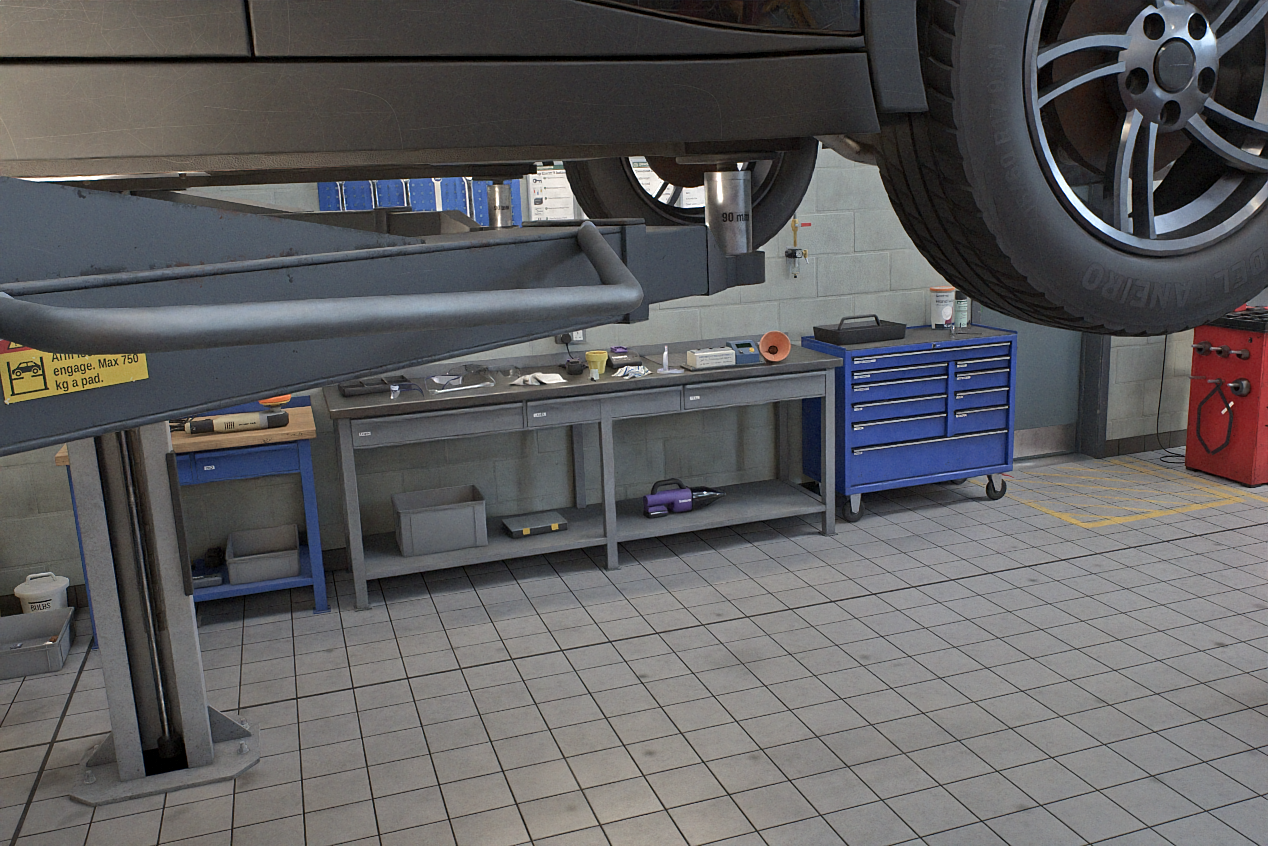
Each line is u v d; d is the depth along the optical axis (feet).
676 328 18.046
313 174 8.146
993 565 15.976
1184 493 19.045
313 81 3.382
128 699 10.760
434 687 12.795
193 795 10.685
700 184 9.423
